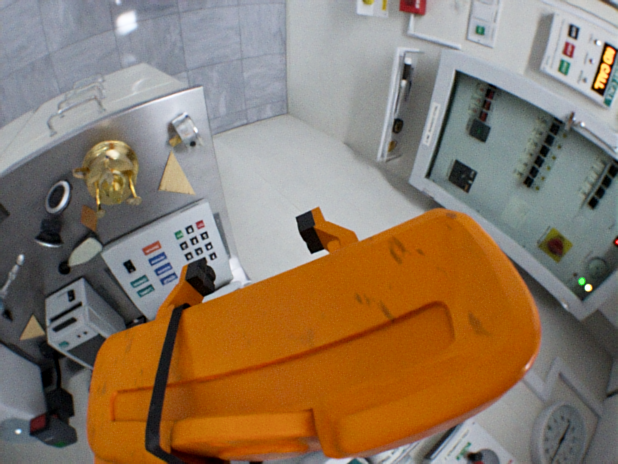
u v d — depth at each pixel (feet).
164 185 1.521
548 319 2.026
